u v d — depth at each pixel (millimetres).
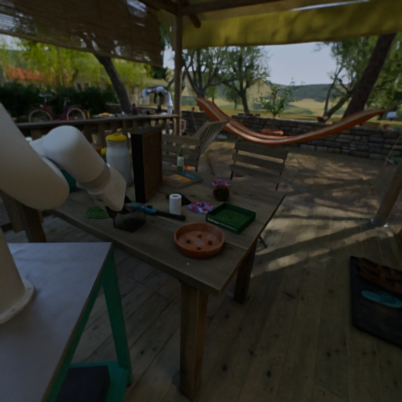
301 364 1097
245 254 686
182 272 591
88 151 442
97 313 1294
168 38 9181
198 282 571
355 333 1261
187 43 3217
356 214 2647
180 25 2817
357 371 1082
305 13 2445
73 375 790
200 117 7537
